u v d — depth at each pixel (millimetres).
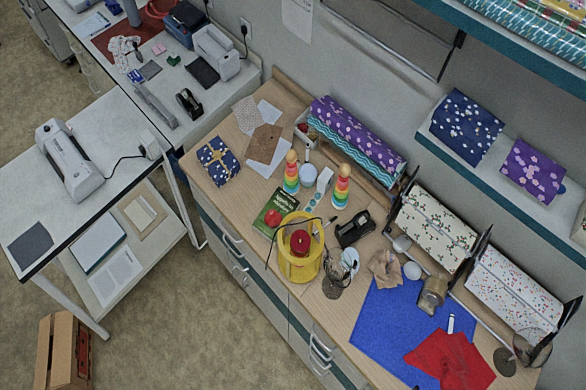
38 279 1635
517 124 1198
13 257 1581
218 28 2291
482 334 1421
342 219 1665
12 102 3268
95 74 2706
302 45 1804
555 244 1067
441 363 1349
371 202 1711
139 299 2411
